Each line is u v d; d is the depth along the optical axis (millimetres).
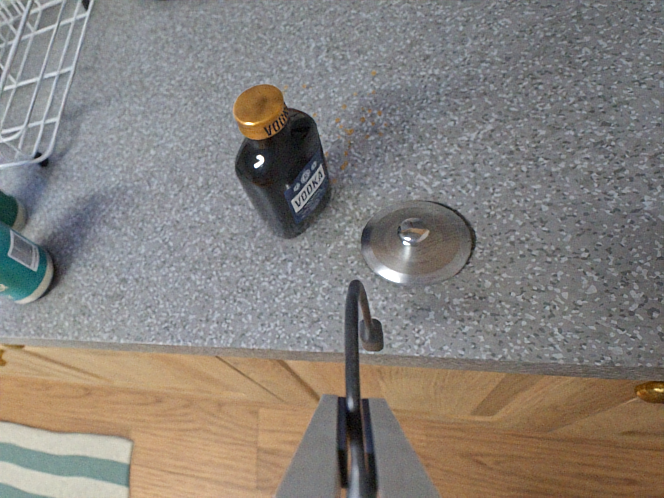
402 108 379
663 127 288
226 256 404
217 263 406
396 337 314
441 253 314
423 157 354
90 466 1343
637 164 287
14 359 1024
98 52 630
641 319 258
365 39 425
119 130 543
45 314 482
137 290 436
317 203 359
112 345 443
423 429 1000
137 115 538
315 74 437
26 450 1474
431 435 989
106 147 542
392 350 312
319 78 432
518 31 358
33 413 1529
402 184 354
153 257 443
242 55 494
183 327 397
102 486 1301
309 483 100
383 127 381
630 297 264
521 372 300
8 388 1626
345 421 127
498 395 591
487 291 299
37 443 1465
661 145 285
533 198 308
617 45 320
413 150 361
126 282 447
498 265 302
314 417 129
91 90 602
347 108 405
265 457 1131
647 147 288
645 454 824
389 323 319
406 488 95
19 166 612
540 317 280
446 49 381
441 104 364
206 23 544
